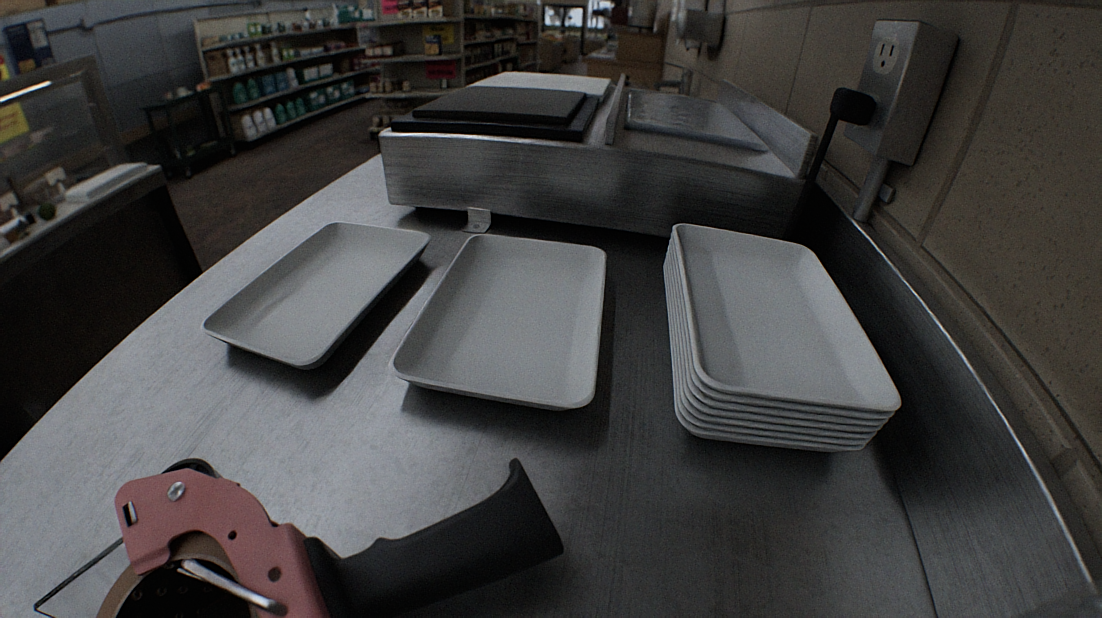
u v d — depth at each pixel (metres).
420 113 0.450
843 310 0.278
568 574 0.193
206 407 0.260
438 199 0.487
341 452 0.244
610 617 0.175
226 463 0.227
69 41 2.101
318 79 4.889
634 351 0.327
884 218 0.306
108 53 2.514
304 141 4.185
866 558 0.186
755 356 0.259
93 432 0.226
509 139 0.423
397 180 0.481
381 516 0.213
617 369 0.311
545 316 0.352
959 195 0.212
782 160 0.422
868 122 0.275
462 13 3.411
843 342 0.264
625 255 0.447
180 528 0.137
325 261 0.415
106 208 1.037
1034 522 0.111
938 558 0.165
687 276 0.321
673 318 0.313
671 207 0.430
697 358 0.228
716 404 0.220
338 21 4.896
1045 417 0.130
